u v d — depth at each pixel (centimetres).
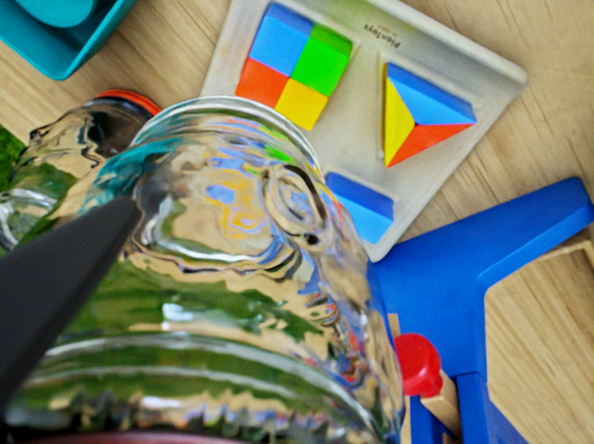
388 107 26.0
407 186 31.9
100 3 26.1
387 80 25.1
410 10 23.8
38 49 27.0
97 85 31.9
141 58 30.1
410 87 25.2
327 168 31.6
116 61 30.5
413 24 24.2
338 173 31.7
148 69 30.5
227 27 26.7
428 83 27.1
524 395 49.0
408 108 25.8
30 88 32.9
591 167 30.5
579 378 45.4
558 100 27.8
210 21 27.7
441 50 25.6
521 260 30.3
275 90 26.1
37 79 32.4
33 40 27.1
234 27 26.7
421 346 23.8
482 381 26.0
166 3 27.4
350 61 27.0
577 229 29.6
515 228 31.1
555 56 26.1
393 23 25.0
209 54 29.2
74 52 29.0
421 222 35.8
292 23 24.5
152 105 31.6
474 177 32.3
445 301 30.7
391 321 43.8
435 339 29.2
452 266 32.3
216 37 28.4
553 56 26.1
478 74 26.3
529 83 27.4
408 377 23.1
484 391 25.7
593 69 26.3
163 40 29.0
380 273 36.5
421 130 26.5
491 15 25.2
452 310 29.8
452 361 27.4
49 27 28.4
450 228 35.0
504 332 42.4
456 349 27.7
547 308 39.4
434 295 31.6
